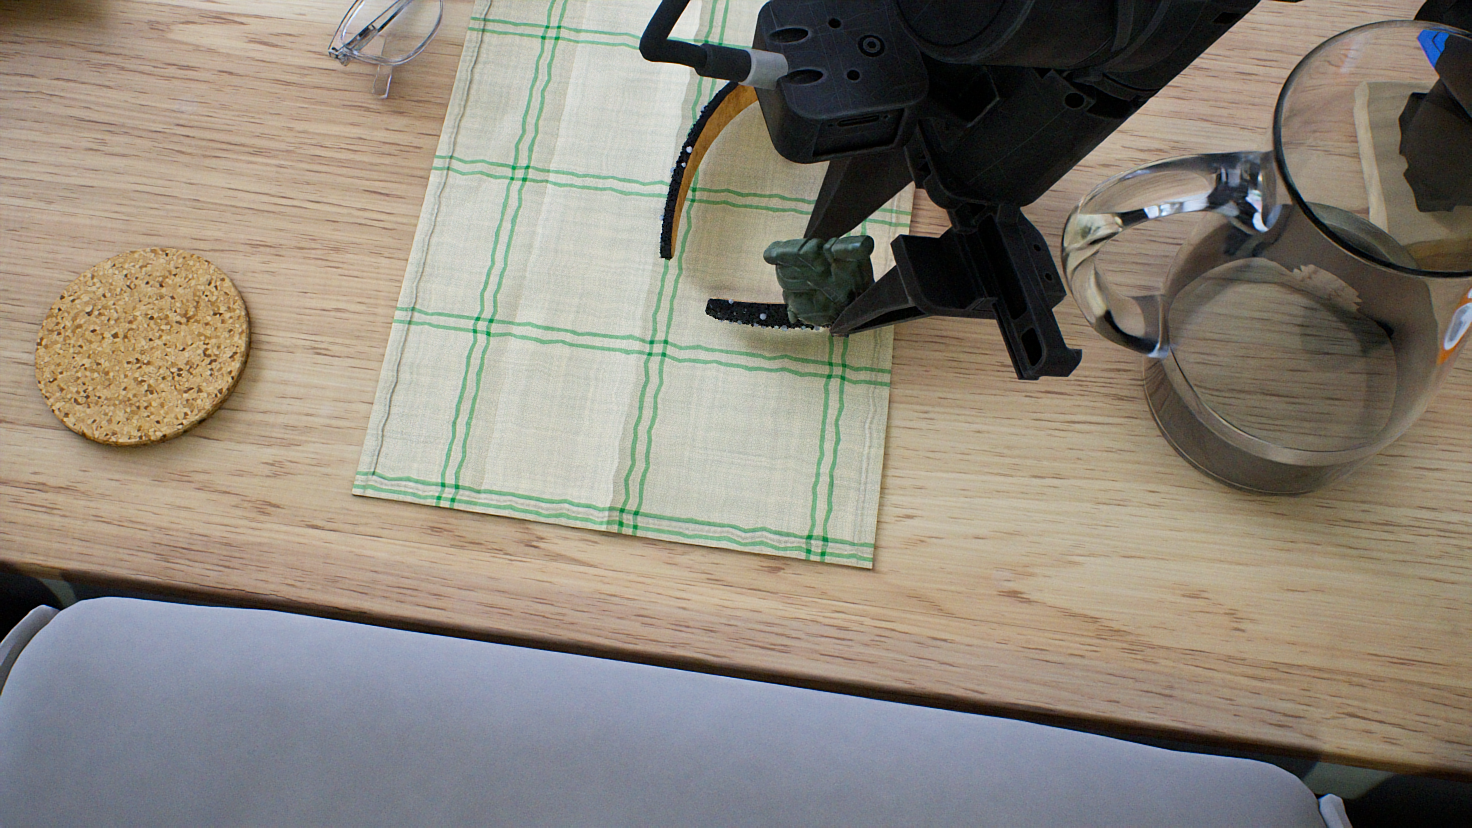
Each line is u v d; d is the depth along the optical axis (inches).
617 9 33.67
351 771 24.33
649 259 31.41
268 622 26.32
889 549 29.18
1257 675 28.11
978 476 29.64
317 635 26.06
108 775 24.55
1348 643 28.27
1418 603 28.50
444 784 24.25
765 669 28.45
